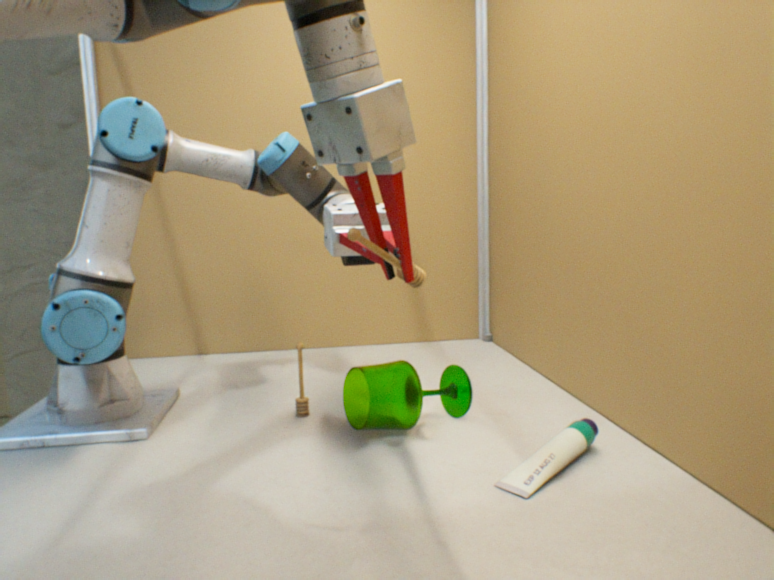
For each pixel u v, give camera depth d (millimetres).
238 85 1192
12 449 747
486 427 774
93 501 600
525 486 590
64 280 679
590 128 801
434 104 1249
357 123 459
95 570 479
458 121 1260
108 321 684
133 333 1225
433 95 1246
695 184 589
